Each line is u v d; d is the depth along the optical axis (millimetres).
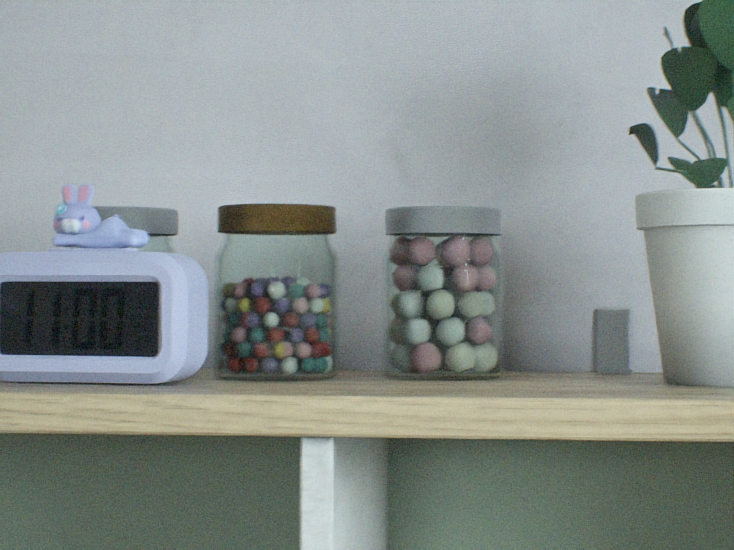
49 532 1261
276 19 1277
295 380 1078
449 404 899
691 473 1214
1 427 924
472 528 1229
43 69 1295
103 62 1290
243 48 1279
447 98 1263
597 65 1252
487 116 1260
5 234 1295
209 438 1250
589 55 1253
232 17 1281
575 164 1252
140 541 1254
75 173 1291
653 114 1247
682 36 1246
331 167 1271
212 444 1250
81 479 1259
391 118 1267
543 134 1255
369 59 1269
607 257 1249
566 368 1250
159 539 1253
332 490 915
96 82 1290
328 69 1272
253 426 909
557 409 893
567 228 1252
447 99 1263
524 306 1254
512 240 1256
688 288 1025
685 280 1025
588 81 1253
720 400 886
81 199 1032
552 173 1254
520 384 1038
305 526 916
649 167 1247
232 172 1278
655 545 1216
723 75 1110
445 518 1231
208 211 1280
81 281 1013
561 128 1254
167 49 1285
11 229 1295
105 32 1290
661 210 1030
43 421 921
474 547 1229
